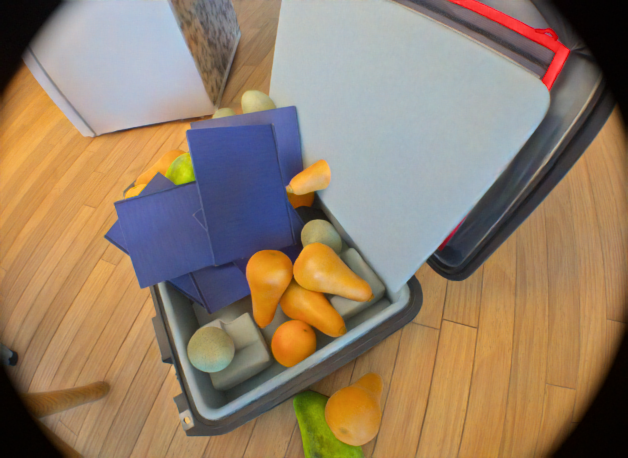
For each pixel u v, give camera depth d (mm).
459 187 267
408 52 273
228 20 883
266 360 400
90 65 630
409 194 320
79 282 573
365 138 357
